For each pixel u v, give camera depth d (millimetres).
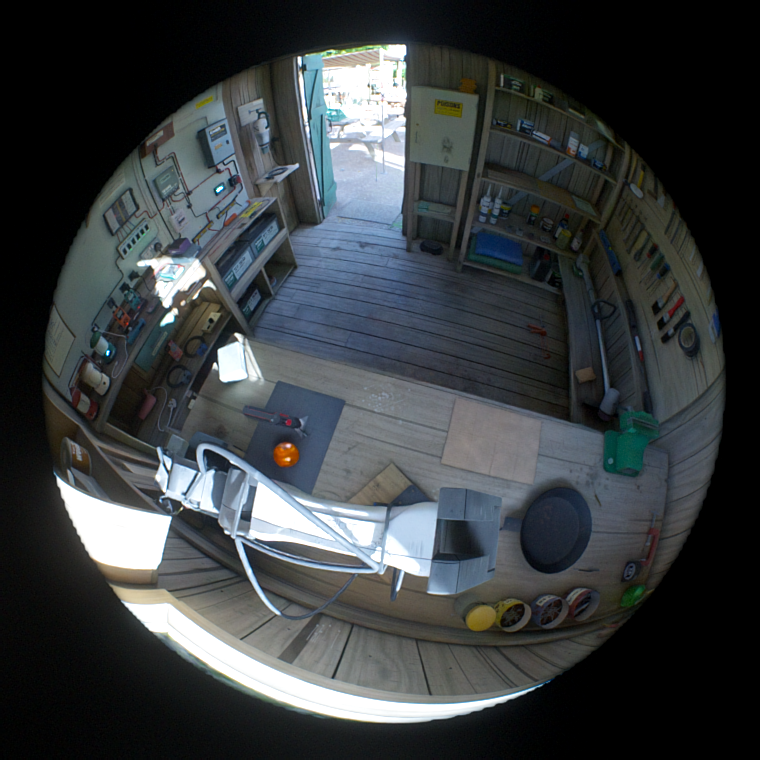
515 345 1890
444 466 671
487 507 241
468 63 792
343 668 249
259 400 754
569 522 582
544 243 1693
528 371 1798
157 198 941
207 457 413
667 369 731
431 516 215
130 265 974
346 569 204
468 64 804
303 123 1580
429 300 2067
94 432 799
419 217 2210
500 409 732
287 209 2295
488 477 654
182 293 1130
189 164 1020
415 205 1996
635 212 904
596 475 633
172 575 304
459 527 256
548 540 568
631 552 505
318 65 1142
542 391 1731
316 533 230
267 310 2062
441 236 2323
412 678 247
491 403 742
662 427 722
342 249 2359
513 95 958
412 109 1176
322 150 1999
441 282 2154
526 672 230
